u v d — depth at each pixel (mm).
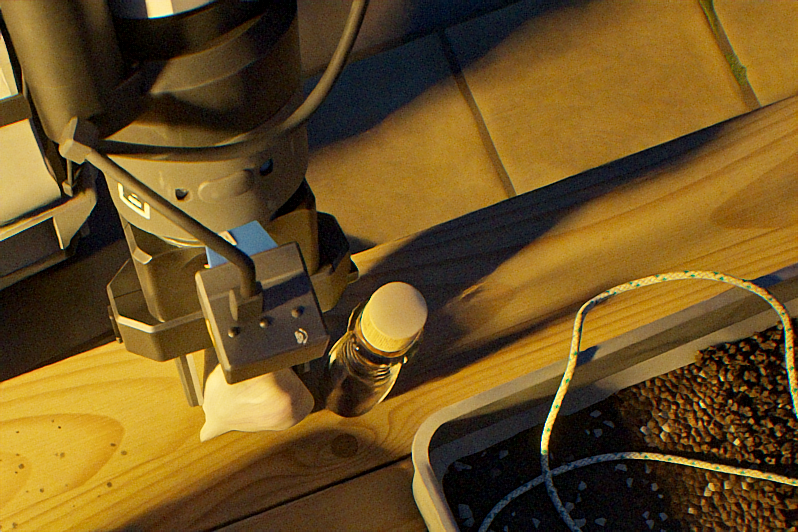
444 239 533
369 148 1454
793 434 482
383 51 1478
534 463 481
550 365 437
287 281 333
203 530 513
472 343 526
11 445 516
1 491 513
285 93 325
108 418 518
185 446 517
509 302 529
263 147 315
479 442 481
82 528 511
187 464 516
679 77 1474
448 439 470
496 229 534
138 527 511
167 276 391
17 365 1231
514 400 448
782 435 482
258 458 516
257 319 332
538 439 482
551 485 467
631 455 477
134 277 432
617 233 535
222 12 296
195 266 390
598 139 1461
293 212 380
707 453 482
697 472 481
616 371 480
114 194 366
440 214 1443
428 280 530
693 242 534
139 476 515
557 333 527
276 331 331
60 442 517
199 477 515
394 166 1451
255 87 311
